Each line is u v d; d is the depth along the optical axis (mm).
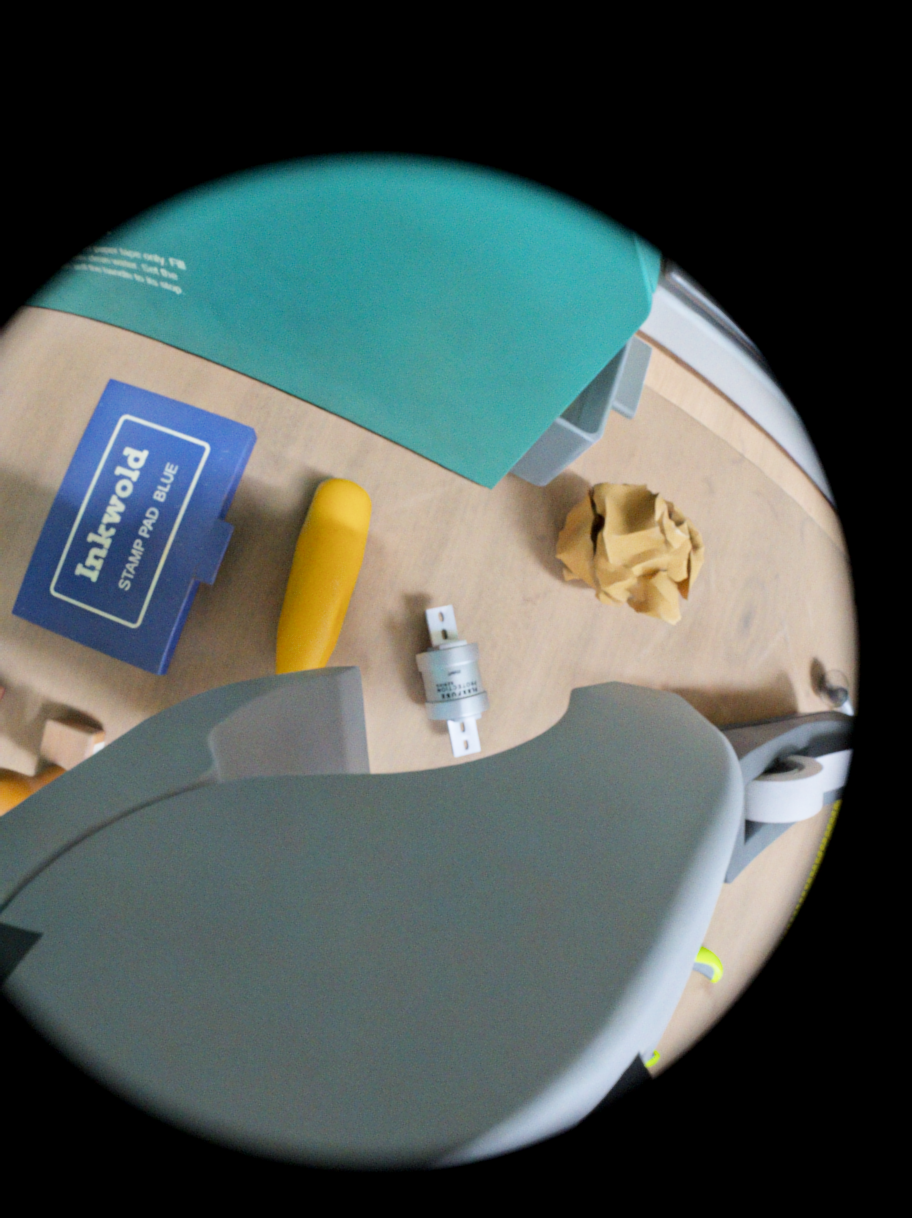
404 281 116
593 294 94
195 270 139
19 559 193
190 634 201
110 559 182
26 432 194
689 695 226
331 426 209
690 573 180
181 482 185
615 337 103
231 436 187
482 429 168
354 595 209
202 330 175
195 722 70
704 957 212
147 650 183
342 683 109
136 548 183
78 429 197
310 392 192
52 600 179
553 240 85
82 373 197
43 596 178
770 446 236
